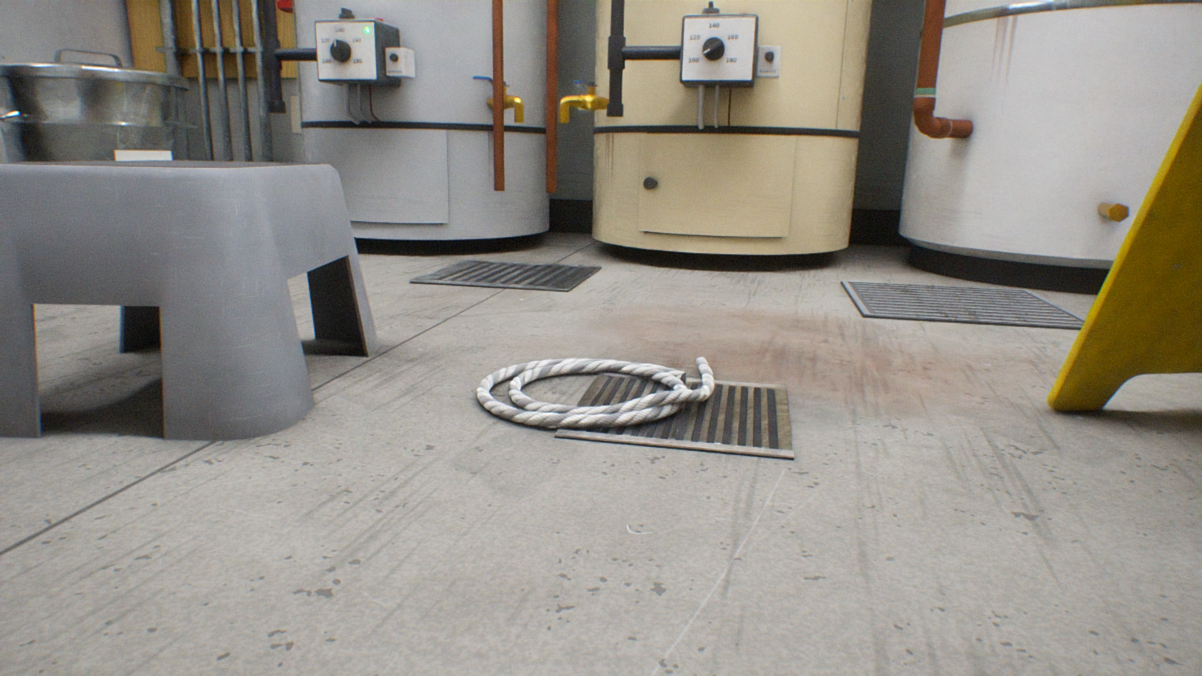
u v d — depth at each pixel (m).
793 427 0.695
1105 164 1.355
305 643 0.378
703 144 1.546
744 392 0.788
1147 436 0.690
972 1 1.477
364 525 0.498
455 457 0.611
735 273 1.600
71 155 1.322
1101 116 1.343
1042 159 1.405
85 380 0.789
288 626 0.391
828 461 0.618
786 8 1.487
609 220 1.734
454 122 1.697
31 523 0.491
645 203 1.630
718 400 0.761
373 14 1.627
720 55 1.403
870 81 2.090
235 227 0.634
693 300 1.293
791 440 0.652
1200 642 0.394
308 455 0.609
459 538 0.484
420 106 1.670
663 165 1.589
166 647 0.373
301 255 0.734
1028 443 0.667
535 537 0.487
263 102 2.379
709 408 0.730
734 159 1.542
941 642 0.389
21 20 2.132
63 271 0.621
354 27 1.541
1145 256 0.677
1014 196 1.446
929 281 1.547
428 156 1.691
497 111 1.523
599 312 1.179
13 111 1.307
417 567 0.449
